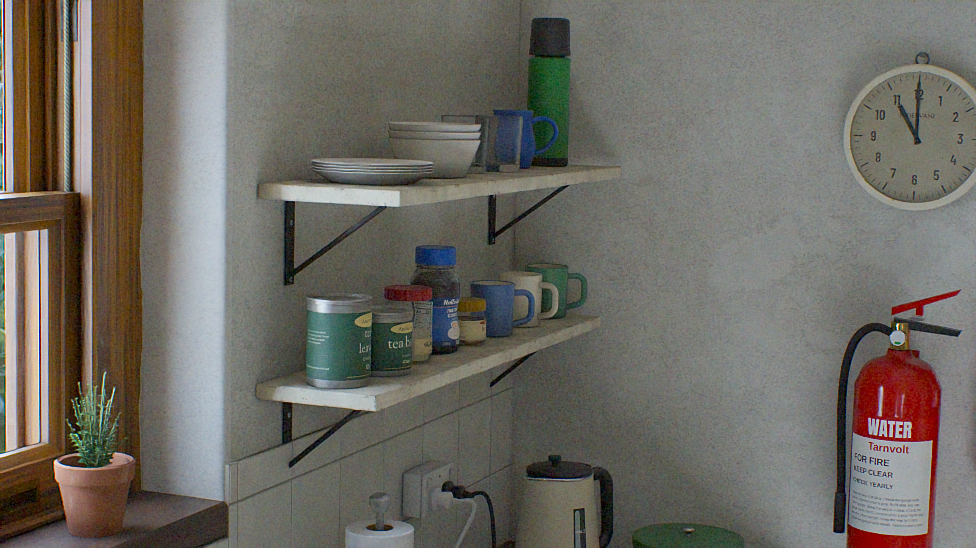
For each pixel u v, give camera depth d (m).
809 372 3.042
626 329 3.168
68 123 2.208
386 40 2.677
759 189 3.046
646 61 3.103
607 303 3.177
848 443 3.026
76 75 2.205
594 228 3.173
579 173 2.896
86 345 2.224
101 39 2.188
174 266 2.303
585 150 3.165
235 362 2.309
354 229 2.374
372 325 2.426
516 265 3.241
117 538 2.103
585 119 3.159
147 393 2.340
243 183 2.297
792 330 3.046
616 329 3.175
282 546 2.451
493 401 3.170
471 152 2.564
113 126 2.232
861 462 2.861
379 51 2.657
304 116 2.446
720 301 3.093
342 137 2.561
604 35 3.129
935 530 2.981
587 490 2.927
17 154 2.191
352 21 2.565
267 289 2.378
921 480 2.833
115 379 2.274
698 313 3.111
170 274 2.307
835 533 3.051
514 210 3.231
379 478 2.735
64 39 2.195
